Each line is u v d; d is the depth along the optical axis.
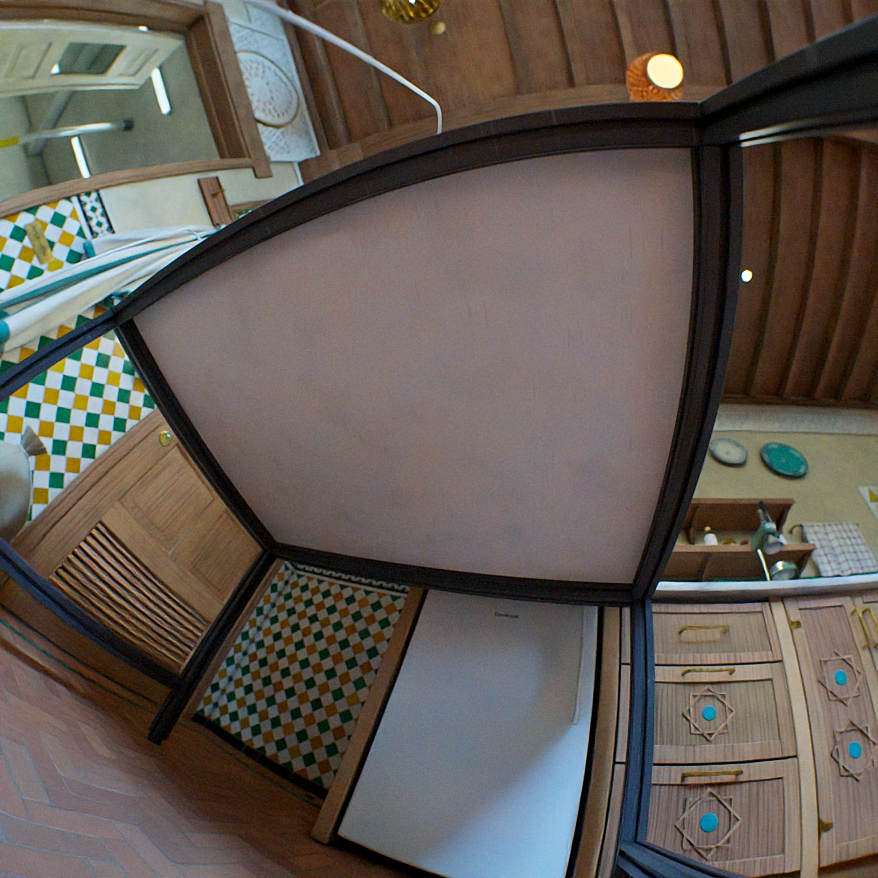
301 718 1.307
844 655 0.522
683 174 0.279
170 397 0.816
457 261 0.441
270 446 0.835
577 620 0.918
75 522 0.899
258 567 1.118
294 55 1.494
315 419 0.722
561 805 0.548
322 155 1.797
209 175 1.273
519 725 0.729
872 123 0.057
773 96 0.110
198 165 1.184
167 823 0.309
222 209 1.378
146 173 0.959
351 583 1.895
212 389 0.764
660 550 0.626
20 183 1.884
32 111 1.541
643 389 0.474
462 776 0.654
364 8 1.295
